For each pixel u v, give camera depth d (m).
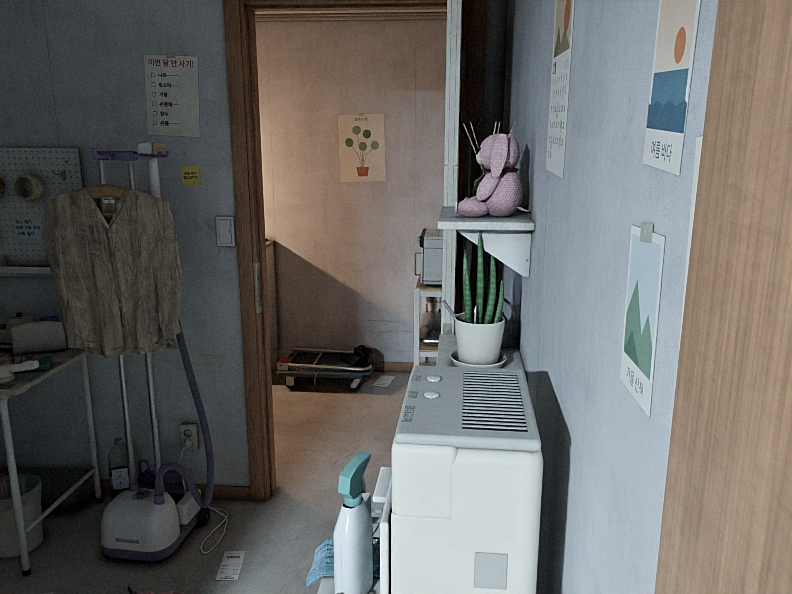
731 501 0.241
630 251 0.613
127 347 2.413
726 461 0.246
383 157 4.247
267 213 4.400
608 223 0.709
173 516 2.548
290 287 4.506
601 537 0.710
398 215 4.327
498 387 0.955
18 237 2.740
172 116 2.588
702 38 0.447
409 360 4.553
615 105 0.691
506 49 2.384
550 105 1.180
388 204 4.316
